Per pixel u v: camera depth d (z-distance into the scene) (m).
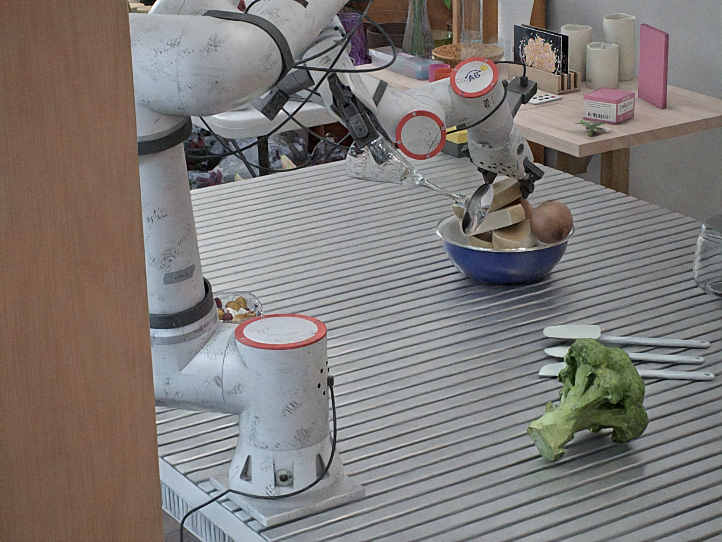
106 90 0.912
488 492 2.277
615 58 4.086
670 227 3.291
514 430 2.454
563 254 3.023
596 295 2.958
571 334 2.753
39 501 0.957
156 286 2.165
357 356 2.722
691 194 4.447
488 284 3.014
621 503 2.253
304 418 2.204
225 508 2.259
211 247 3.234
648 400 2.540
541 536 2.161
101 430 0.966
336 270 3.102
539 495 2.265
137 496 0.991
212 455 2.400
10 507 0.948
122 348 0.959
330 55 2.382
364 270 3.096
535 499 2.260
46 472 0.955
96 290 0.941
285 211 3.430
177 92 1.995
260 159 4.507
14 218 0.903
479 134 2.888
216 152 5.290
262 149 4.496
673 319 2.840
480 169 3.056
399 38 4.968
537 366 2.668
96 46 0.902
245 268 3.120
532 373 2.652
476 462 2.367
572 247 3.188
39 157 0.902
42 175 0.905
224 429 2.479
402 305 2.928
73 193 0.918
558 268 3.083
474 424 2.481
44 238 0.916
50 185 0.909
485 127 2.867
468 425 2.476
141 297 0.957
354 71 2.119
